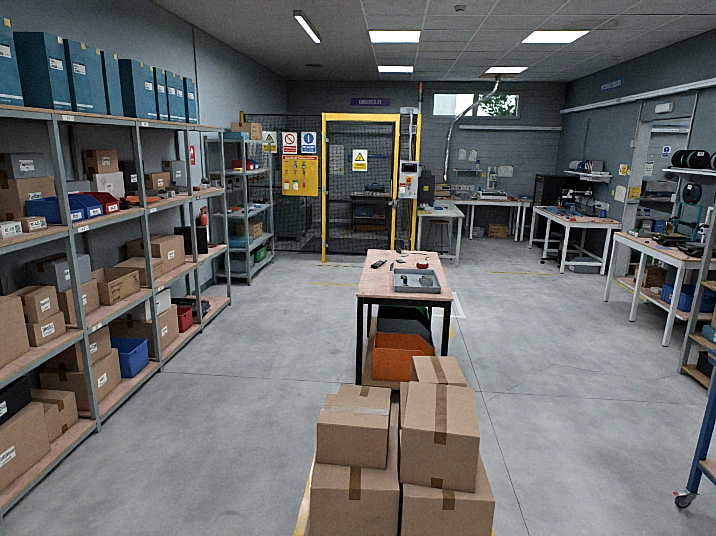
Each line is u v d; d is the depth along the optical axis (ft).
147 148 13.857
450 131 29.915
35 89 7.954
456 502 5.930
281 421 9.969
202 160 17.683
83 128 11.003
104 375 10.084
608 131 23.074
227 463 8.635
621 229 21.313
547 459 8.928
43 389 9.180
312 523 6.211
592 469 8.676
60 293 8.912
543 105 29.539
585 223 21.465
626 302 18.184
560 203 26.862
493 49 19.681
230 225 21.157
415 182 21.455
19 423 7.670
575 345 14.120
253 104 23.748
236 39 18.718
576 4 13.288
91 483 8.064
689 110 16.708
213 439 9.321
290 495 7.884
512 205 28.949
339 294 18.437
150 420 9.909
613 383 11.876
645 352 13.732
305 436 9.476
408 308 12.889
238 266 19.461
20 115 7.166
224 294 18.153
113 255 12.396
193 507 7.583
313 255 24.744
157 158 14.460
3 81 6.897
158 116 11.506
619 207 21.612
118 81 9.778
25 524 7.183
